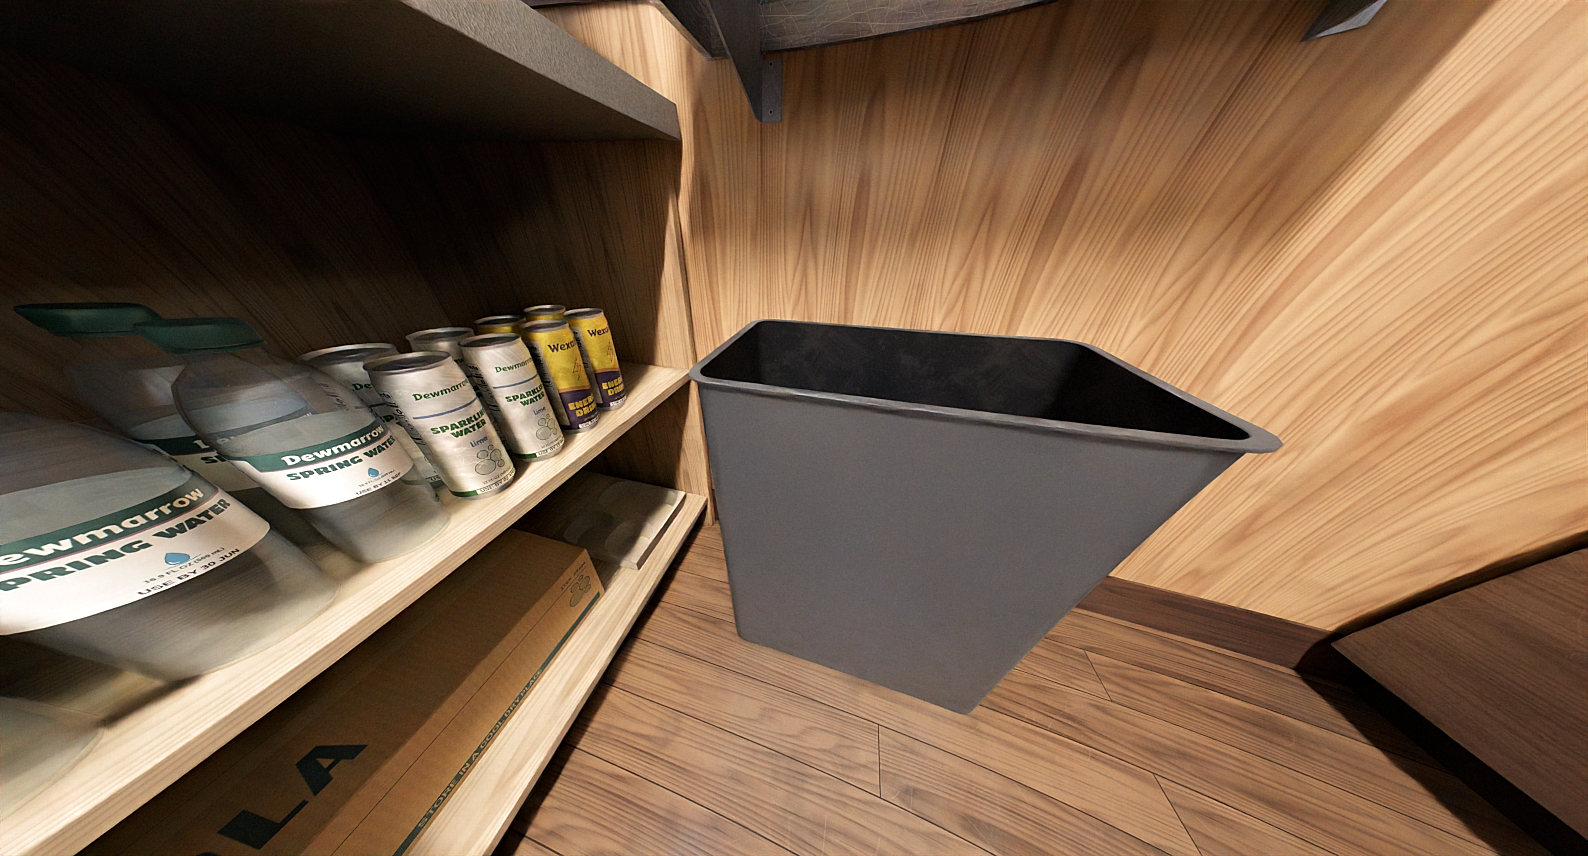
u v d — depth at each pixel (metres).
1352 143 0.384
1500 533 0.522
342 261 0.670
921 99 0.433
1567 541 0.512
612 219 0.587
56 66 0.492
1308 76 0.370
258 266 0.597
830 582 0.505
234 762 0.388
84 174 0.502
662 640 0.699
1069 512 0.332
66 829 0.199
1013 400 0.548
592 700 0.616
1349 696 0.673
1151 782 0.553
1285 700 0.657
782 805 0.512
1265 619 0.661
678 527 0.807
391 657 0.454
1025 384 0.532
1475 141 0.375
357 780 0.366
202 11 0.289
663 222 0.565
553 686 0.537
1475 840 0.558
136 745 0.219
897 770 0.543
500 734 0.493
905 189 0.480
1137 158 0.413
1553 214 0.389
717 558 0.868
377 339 0.722
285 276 0.619
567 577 0.560
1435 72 0.361
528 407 0.390
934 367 0.557
